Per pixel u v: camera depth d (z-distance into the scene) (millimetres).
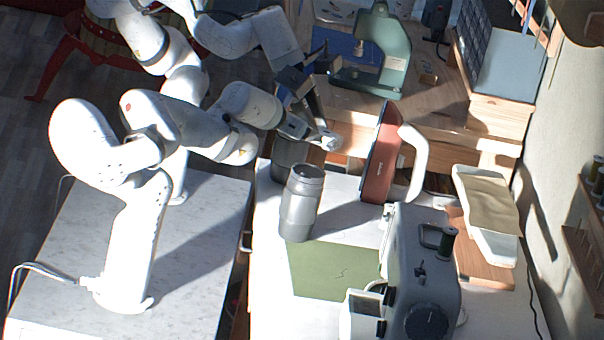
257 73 6501
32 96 5637
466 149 3877
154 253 3174
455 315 2666
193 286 3352
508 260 3316
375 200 3672
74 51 6180
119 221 3119
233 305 4601
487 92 3855
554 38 3772
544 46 3778
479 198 3566
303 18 4361
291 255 3318
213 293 3348
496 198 3590
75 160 2888
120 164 2803
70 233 3422
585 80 3477
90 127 2806
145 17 3552
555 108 3687
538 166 3736
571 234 3175
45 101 5640
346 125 3814
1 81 5701
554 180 3568
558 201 3499
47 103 5628
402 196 3697
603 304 2902
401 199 3699
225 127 3018
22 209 4811
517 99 3872
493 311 3328
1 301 4270
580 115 3461
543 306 3447
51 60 5552
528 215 3736
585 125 3405
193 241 3549
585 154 3361
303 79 3215
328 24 4370
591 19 3061
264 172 3684
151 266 3182
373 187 3660
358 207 3642
